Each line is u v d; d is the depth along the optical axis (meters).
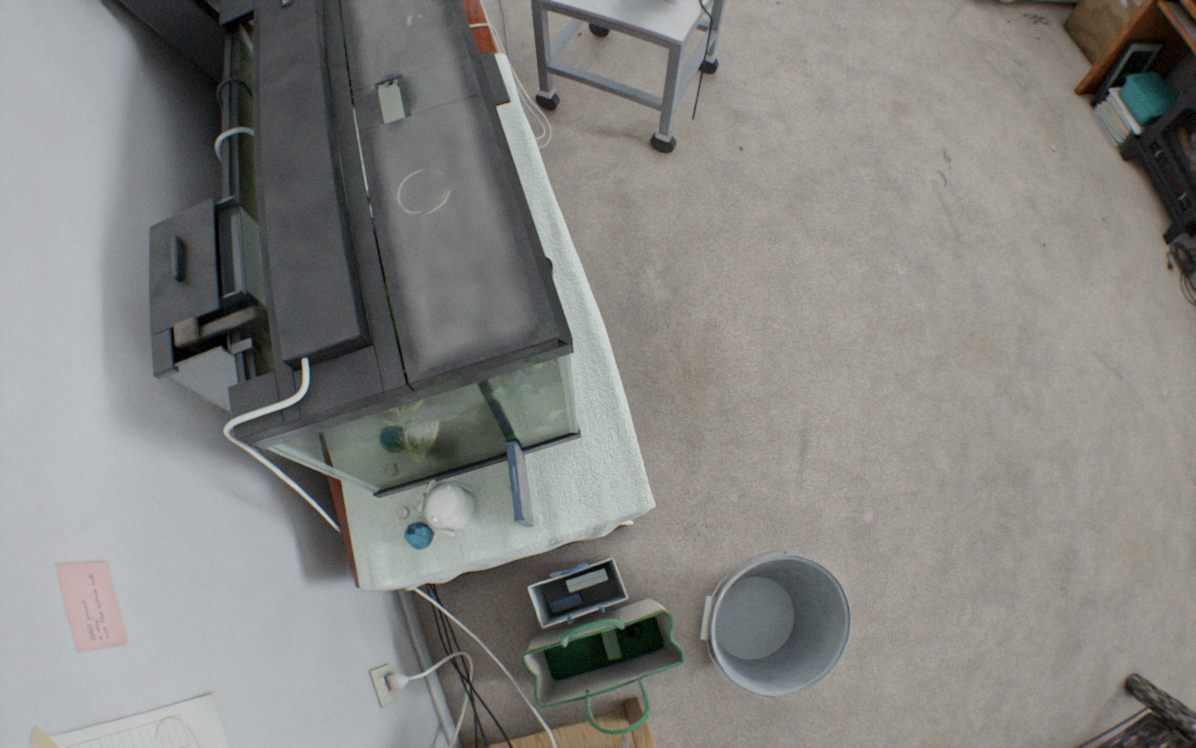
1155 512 1.496
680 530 1.522
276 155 0.586
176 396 0.716
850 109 1.878
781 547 1.507
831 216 1.761
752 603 1.465
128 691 0.434
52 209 0.505
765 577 1.478
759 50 1.943
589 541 1.515
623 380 1.626
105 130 0.631
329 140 0.594
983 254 1.735
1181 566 1.440
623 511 0.938
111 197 0.635
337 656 0.946
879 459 1.565
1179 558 1.448
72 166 0.550
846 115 1.870
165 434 0.665
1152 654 1.365
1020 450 1.565
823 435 1.584
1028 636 1.415
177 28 0.707
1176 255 1.745
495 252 0.577
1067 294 1.702
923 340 1.656
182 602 0.586
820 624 1.319
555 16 1.984
